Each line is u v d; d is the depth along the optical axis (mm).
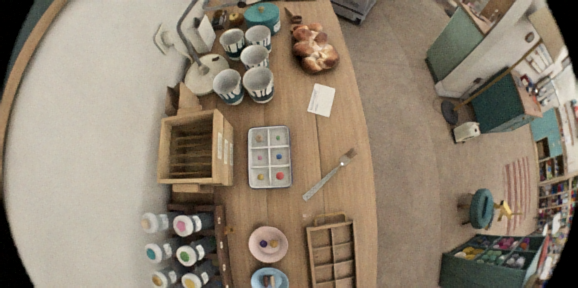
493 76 940
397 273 1072
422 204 1209
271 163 508
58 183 121
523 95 627
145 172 393
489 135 1341
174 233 376
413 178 1266
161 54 450
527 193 1069
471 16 711
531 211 963
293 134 532
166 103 439
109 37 224
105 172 251
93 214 195
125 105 321
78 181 172
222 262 390
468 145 1319
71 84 150
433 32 1719
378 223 1192
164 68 478
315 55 545
